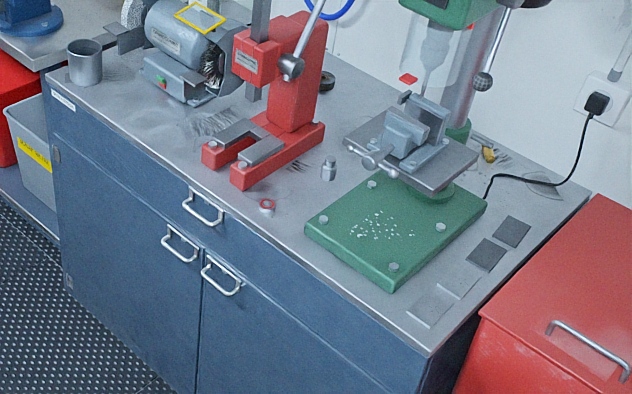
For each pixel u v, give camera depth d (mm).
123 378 2314
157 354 2199
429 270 1535
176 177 1719
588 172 1766
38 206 2566
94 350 2380
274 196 1659
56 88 1922
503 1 1223
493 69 1813
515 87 1795
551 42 1691
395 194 1646
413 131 1381
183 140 1777
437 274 1529
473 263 1557
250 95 1607
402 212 1604
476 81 1242
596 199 1635
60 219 2325
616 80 1608
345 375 1602
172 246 1870
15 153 2685
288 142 1724
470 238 1617
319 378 1675
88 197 2066
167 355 2156
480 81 1238
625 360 1321
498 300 1393
